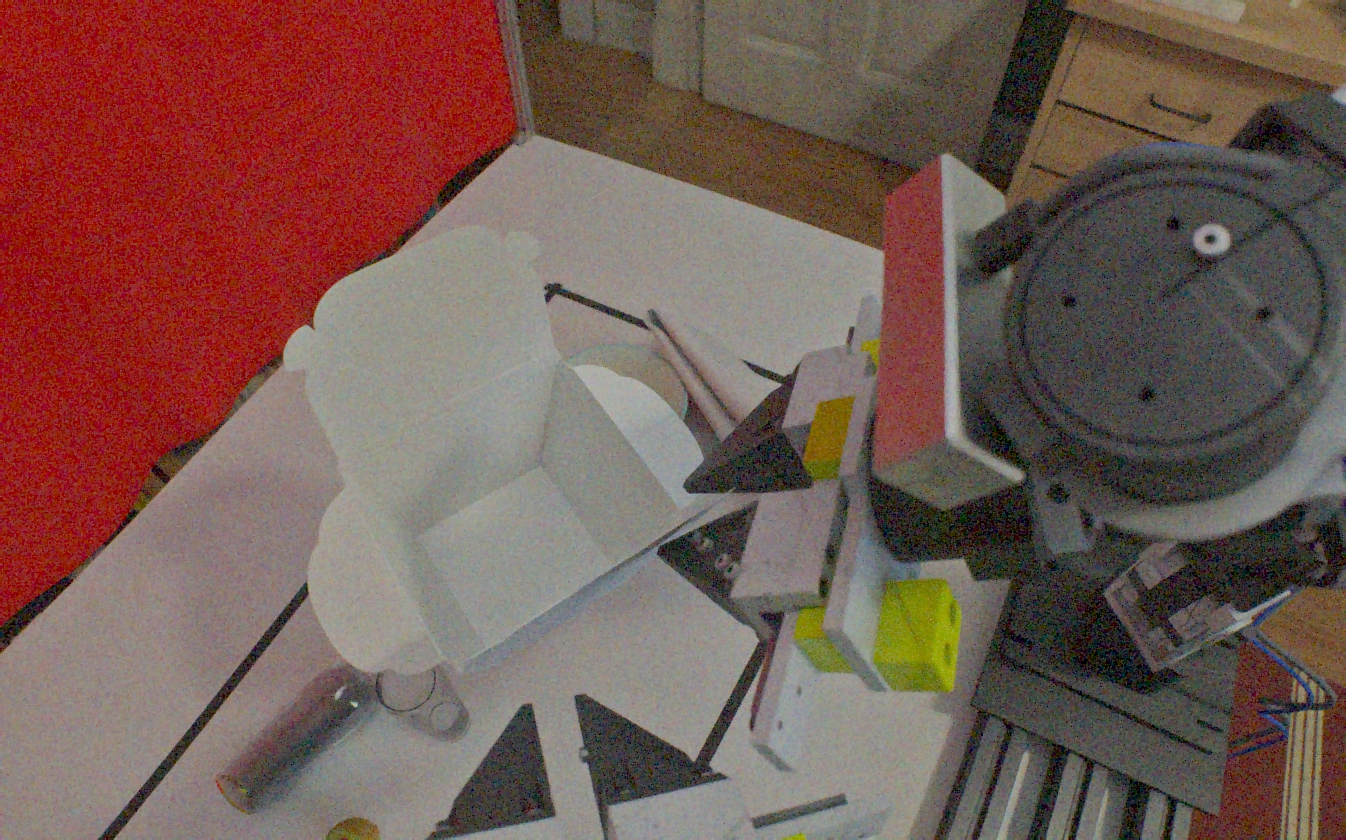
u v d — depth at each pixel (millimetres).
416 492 432
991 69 1977
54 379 684
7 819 616
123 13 598
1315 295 121
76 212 627
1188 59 1281
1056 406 143
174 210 719
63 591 821
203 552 769
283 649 711
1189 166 146
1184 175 139
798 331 943
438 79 1001
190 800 628
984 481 166
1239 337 126
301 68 786
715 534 284
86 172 628
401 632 349
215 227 763
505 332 394
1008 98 2196
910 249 194
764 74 2352
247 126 767
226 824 618
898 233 202
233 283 818
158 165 683
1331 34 1192
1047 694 643
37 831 611
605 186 1102
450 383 392
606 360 841
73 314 667
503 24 1015
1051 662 649
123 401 762
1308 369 119
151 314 732
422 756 658
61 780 635
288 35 754
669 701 690
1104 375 139
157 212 706
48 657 699
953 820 591
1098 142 1482
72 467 713
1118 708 624
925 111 2172
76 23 572
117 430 770
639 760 255
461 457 437
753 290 982
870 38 2097
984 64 1977
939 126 2185
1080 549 225
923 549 245
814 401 291
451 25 970
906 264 193
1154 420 132
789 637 233
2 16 534
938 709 682
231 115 744
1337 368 117
